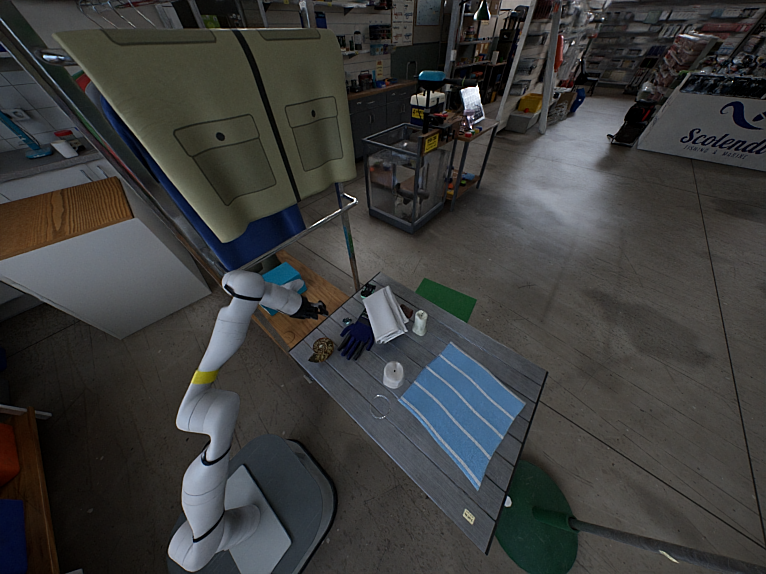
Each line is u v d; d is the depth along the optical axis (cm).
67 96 36.7
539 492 103.6
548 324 172.0
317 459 119.2
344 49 303.5
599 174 343.1
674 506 106.8
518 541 95.1
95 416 133.0
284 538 80.4
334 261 219.6
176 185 42.8
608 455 119.5
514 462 63.9
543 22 389.8
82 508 107.5
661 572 93.9
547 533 94.8
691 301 185.4
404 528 102.6
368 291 100.1
